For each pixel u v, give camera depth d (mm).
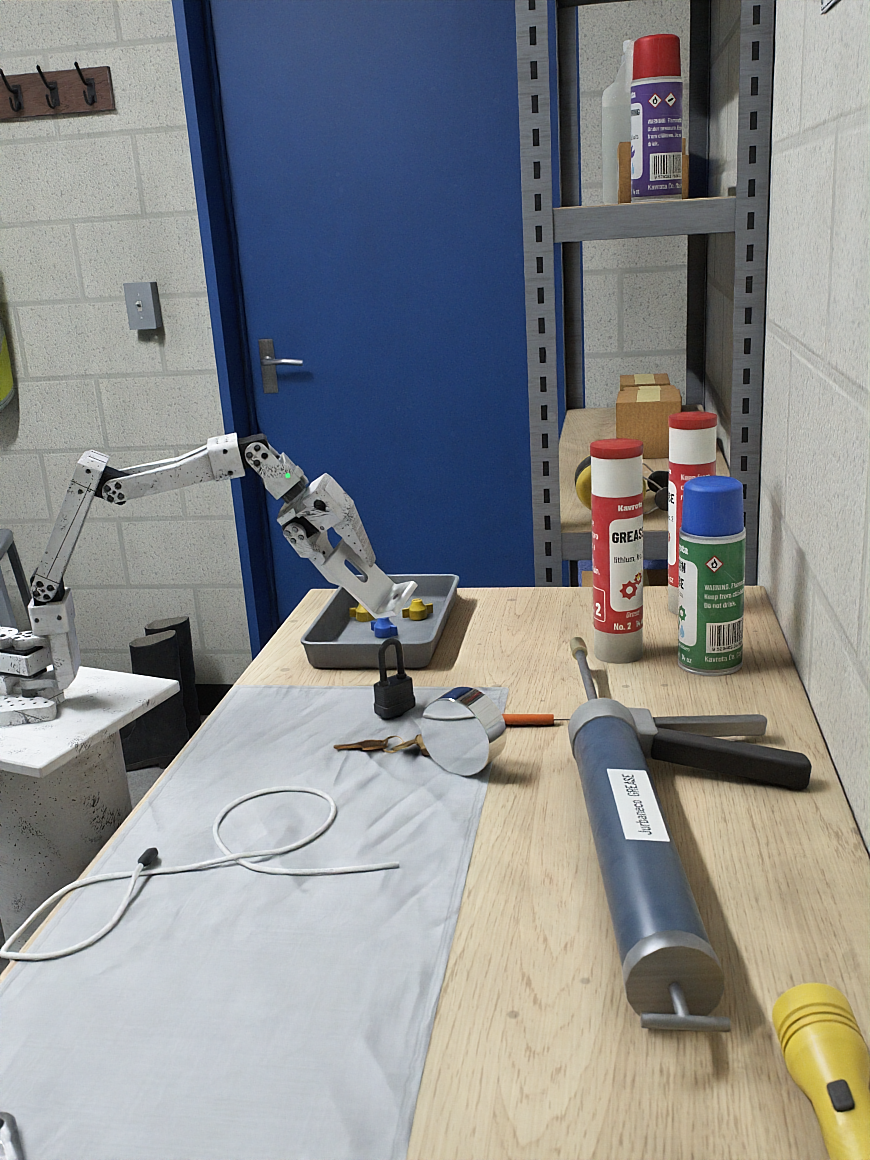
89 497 1007
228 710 1131
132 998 711
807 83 1067
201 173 2788
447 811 911
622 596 1160
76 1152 594
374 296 2974
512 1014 676
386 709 1074
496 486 3089
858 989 678
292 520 1068
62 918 801
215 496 3065
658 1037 650
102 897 823
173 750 2964
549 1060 638
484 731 935
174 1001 706
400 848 862
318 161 2885
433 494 3126
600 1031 658
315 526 1061
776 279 1287
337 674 1206
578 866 824
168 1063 654
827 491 981
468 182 2843
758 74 1296
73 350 2994
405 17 2742
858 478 852
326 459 3144
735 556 1103
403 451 3100
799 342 1127
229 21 2810
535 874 818
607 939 740
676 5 2500
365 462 3128
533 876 816
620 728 914
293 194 2923
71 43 2738
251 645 3196
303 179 2906
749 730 989
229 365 2960
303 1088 628
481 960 727
